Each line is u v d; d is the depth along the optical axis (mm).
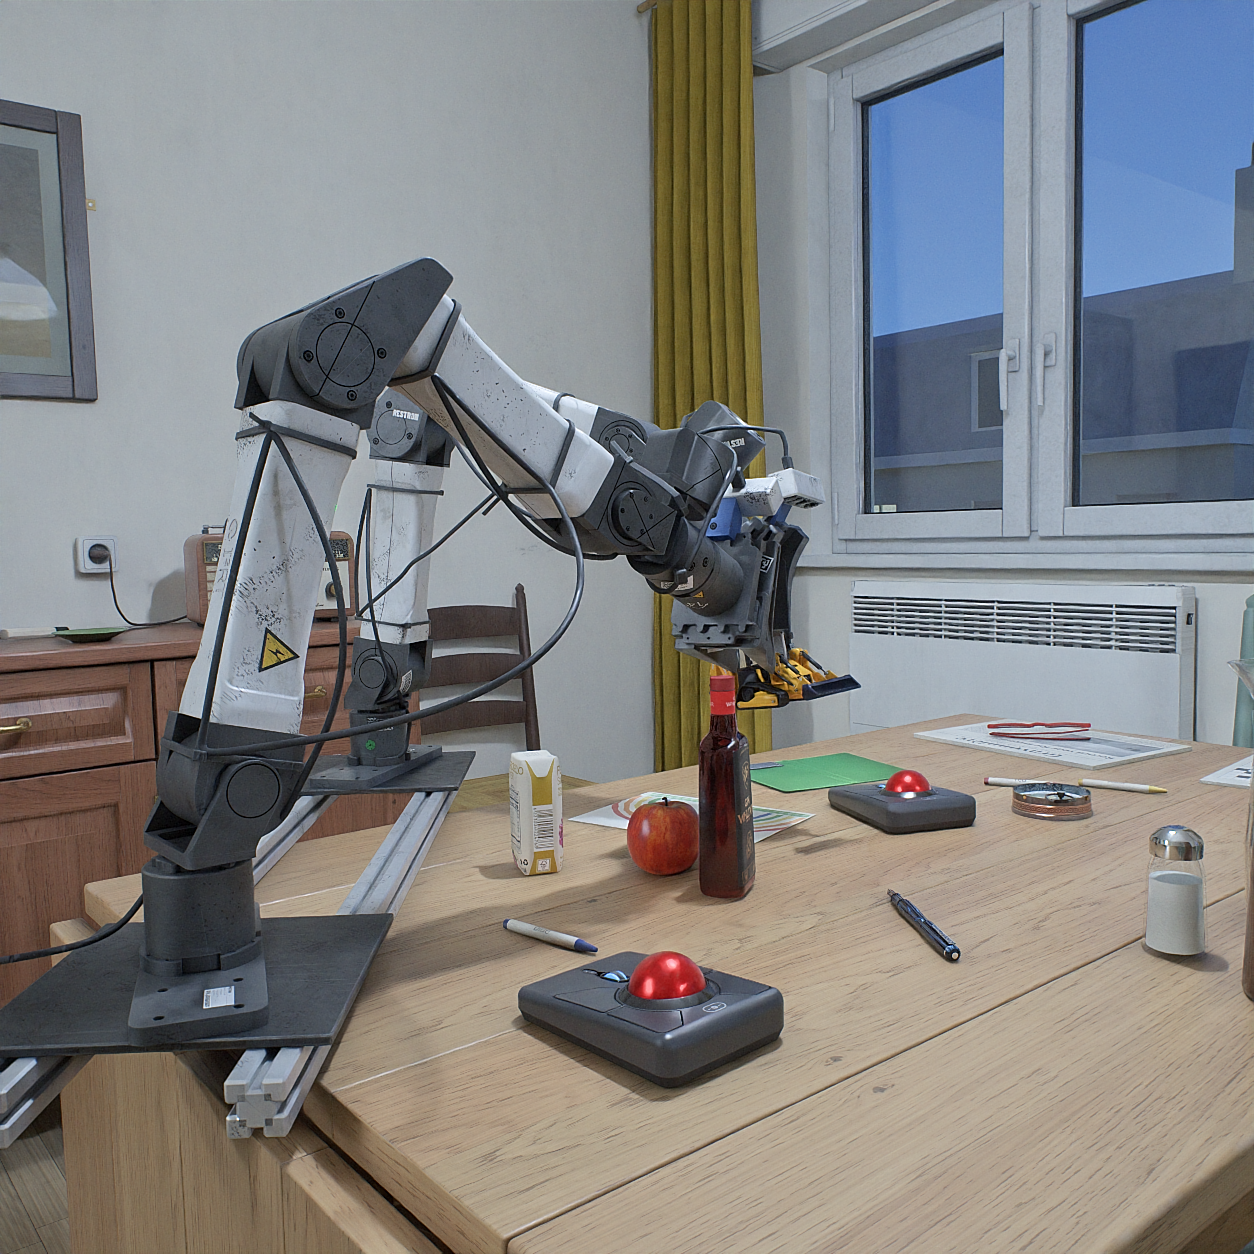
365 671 1247
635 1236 484
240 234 2515
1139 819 1144
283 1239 605
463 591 2911
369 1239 534
